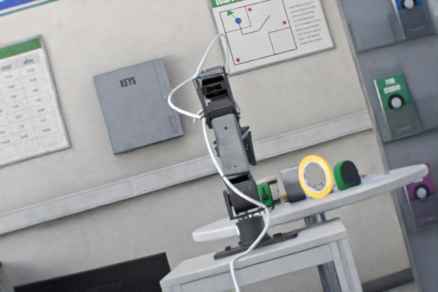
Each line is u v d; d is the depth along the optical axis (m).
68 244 4.461
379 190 2.037
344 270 1.729
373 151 4.745
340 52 4.759
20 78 4.473
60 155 4.489
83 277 4.070
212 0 4.659
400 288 4.615
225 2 4.669
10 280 4.400
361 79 2.929
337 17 4.772
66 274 4.447
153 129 4.475
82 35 4.553
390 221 4.730
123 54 4.579
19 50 4.483
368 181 2.276
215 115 2.077
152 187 4.500
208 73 2.269
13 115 4.454
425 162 2.944
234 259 1.750
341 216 4.690
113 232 4.501
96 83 4.448
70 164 4.494
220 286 1.754
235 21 4.669
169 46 4.619
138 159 4.549
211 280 1.756
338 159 4.711
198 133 4.607
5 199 4.428
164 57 4.610
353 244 4.689
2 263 4.400
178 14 4.639
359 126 4.693
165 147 4.575
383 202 4.732
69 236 4.465
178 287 1.760
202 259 1.991
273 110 4.677
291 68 4.710
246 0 4.687
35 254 4.430
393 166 2.925
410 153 2.938
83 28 4.557
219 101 2.088
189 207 4.571
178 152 4.584
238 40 4.664
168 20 4.629
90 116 4.528
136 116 4.466
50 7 4.538
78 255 4.464
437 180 2.946
